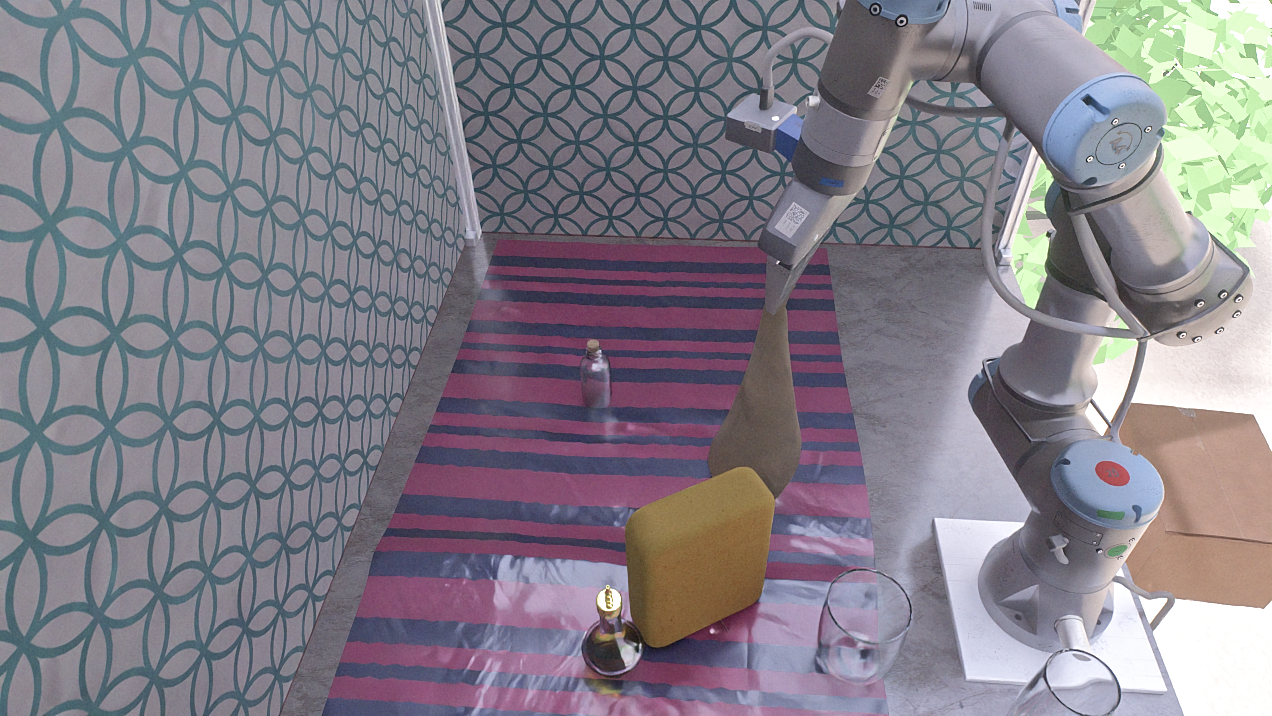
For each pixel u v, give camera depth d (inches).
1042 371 31.05
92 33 20.94
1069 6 22.20
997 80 21.09
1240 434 74.24
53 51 19.72
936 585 35.73
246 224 28.40
